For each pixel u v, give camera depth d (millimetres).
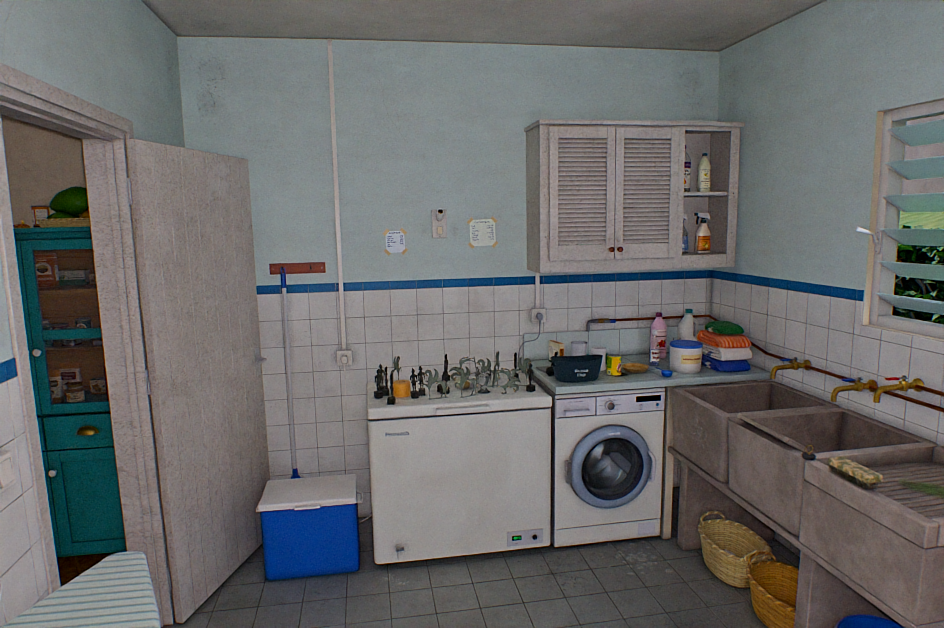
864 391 2630
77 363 3121
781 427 2654
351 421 3533
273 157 3264
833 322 2794
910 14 2318
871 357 2585
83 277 3063
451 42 3333
